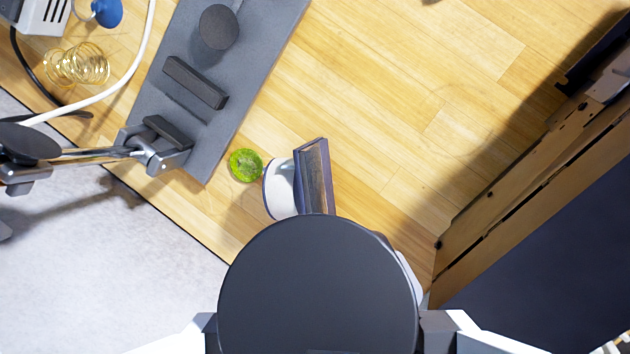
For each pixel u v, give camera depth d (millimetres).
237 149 495
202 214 538
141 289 446
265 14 429
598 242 218
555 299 236
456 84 411
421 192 448
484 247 269
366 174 461
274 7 425
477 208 338
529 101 396
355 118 448
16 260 394
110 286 428
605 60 334
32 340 345
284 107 468
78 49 476
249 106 462
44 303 376
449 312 115
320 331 95
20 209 442
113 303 414
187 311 456
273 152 486
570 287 231
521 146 408
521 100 398
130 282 445
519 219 254
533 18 378
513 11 381
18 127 310
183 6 453
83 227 470
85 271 426
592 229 217
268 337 96
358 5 418
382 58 424
